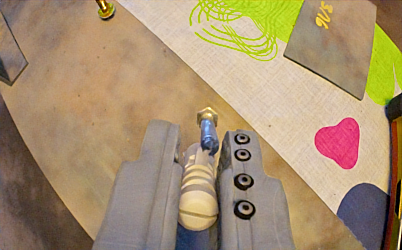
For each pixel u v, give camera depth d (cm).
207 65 26.7
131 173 6.8
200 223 8.3
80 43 28.1
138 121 26.1
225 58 26.8
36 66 27.9
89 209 24.8
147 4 28.4
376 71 25.9
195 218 8.3
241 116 25.8
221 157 9.6
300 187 24.4
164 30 27.6
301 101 25.7
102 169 25.5
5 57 28.1
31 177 114.6
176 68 26.9
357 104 25.4
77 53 27.8
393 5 27.7
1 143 118.5
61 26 28.7
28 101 27.2
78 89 27.1
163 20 27.9
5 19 29.8
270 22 27.3
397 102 22.2
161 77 26.8
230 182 7.1
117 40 27.8
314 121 25.3
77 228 109.6
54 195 112.6
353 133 24.9
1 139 119.0
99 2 25.3
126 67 27.2
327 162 24.5
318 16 26.8
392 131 23.9
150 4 28.3
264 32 27.1
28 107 27.1
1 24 29.4
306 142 25.0
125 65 27.2
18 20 29.7
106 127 26.2
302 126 25.2
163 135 8.3
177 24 27.7
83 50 27.9
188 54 27.0
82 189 25.2
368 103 25.3
